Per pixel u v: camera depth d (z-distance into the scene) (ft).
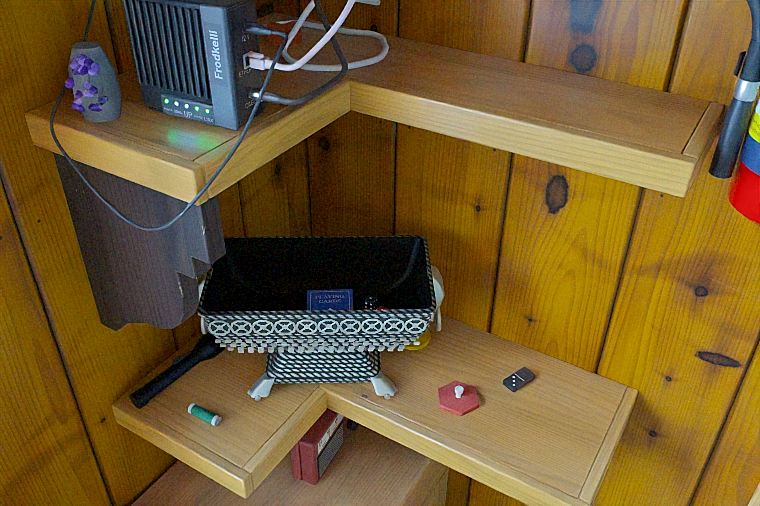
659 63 2.597
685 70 2.559
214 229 2.372
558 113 2.461
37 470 3.012
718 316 2.965
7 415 2.787
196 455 3.052
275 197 3.921
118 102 2.384
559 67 2.809
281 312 2.937
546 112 2.467
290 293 3.468
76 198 2.664
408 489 3.679
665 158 2.199
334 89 2.631
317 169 3.794
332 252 3.425
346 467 3.792
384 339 3.052
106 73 2.312
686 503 3.562
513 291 3.489
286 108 2.485
